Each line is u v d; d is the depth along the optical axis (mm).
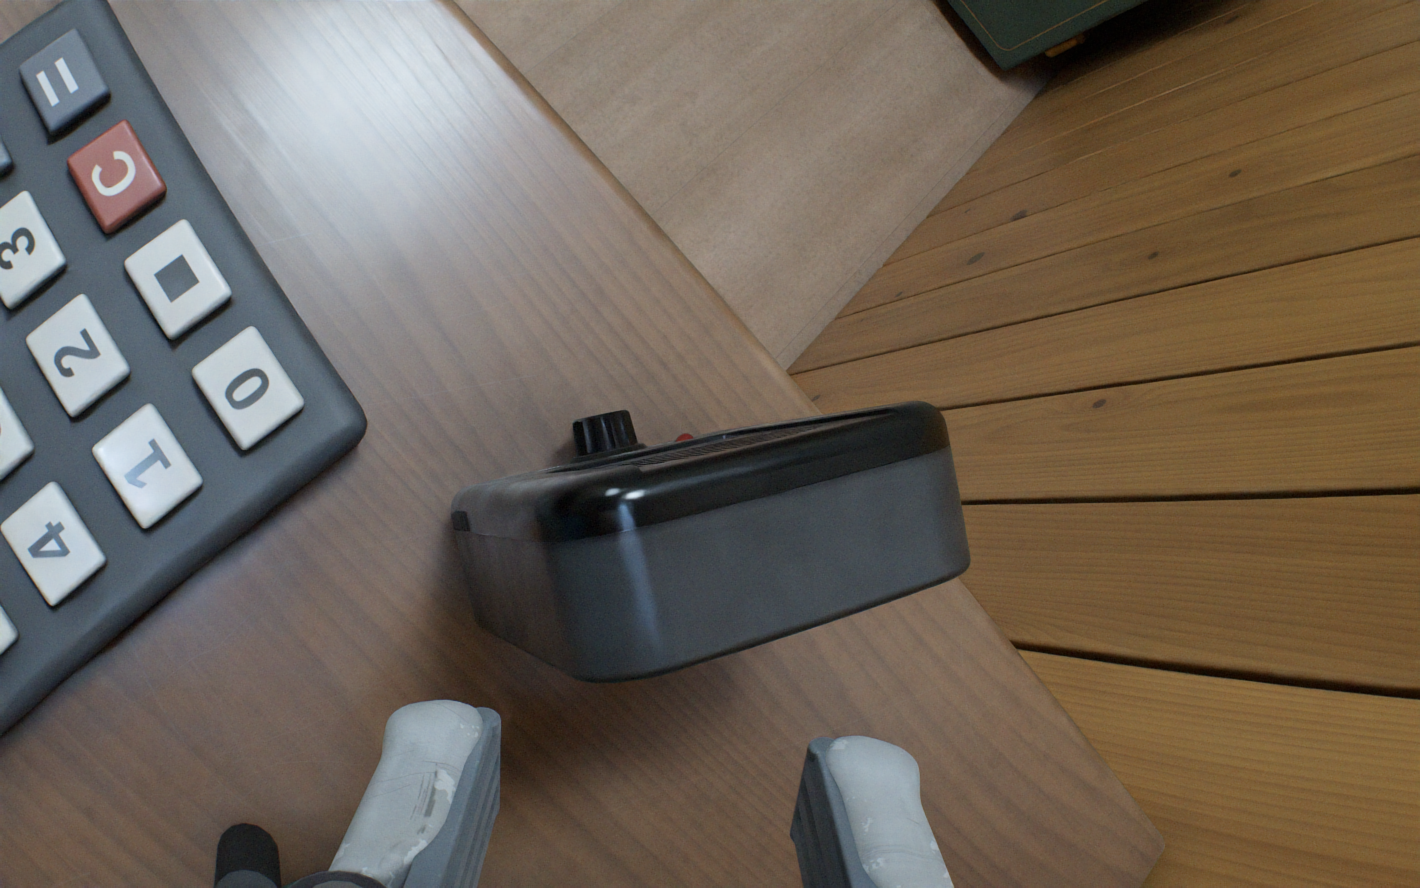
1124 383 675
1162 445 579
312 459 218
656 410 270
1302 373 517
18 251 185
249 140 230
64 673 192
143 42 218
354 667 235
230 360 205
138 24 218
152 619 215
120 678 210
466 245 252
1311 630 380
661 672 157
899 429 177
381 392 242
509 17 1190
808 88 1358
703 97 1292
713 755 271
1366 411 448
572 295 263
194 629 219
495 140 256
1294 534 433
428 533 244
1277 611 406
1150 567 504
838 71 1380
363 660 236
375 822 94
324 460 220
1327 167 658
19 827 195
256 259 216
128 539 199
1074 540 577
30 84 186
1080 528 582
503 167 257
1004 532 643
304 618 231
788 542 166
